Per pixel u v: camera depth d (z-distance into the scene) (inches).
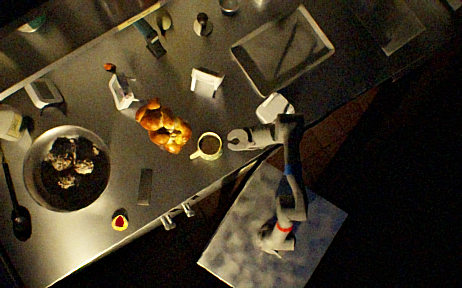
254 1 68.89
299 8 68.43
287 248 58.49
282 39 67.94
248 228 63.63
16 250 63.69
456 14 73.72
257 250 63.22
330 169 100.97
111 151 65.66
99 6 49.59
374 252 98.53
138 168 65.34
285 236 54.61
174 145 64.30
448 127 102.37
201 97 66.82
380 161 101.26
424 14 73.69
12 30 35.48
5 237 63.93
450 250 98.63
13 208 64.49
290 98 66.84
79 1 49.67
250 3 68.85
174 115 66.43
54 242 63.86
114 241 63.91
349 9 73.75
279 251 62.19
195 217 99.41
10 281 63.10
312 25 68.04
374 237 98.97
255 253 63.16
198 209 99.65
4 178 65.07
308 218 63.85
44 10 35.56
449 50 104.87
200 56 67.68
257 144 54.62
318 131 102.15
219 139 62.55
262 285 62.58
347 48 72.85
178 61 67.56
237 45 67.45
